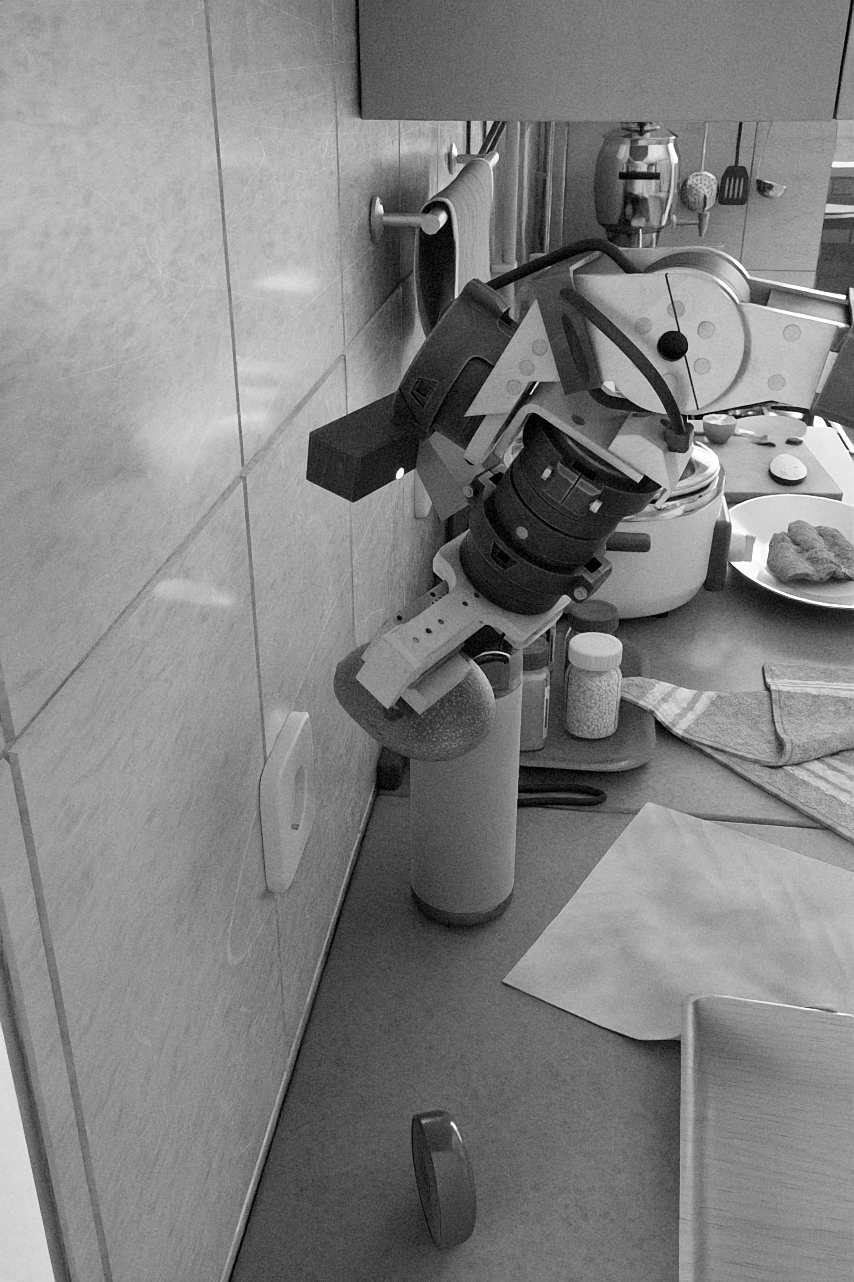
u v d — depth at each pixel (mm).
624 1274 641
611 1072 763
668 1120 730
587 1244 656
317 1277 639
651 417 497
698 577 1342
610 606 1161
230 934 601
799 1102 736
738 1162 697
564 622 1353
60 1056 399
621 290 454
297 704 720
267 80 579
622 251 498
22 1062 389
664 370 462
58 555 373
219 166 515
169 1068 516
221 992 591
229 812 586
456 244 904
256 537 604
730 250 3344
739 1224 661
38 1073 384
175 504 479
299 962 773
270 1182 691
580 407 505
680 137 3232
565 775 1071
